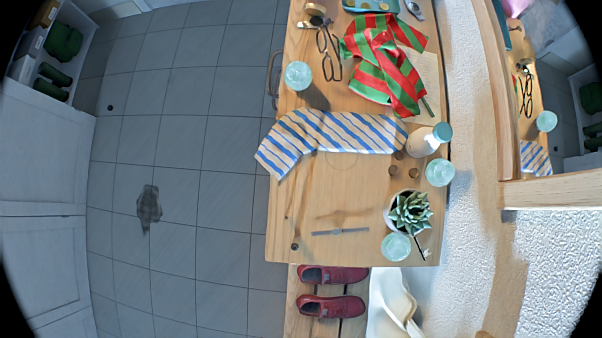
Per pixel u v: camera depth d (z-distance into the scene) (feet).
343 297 3.198
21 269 2.615
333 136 1.780
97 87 5.133
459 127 1.712
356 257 1.739
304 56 1.859
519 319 0.836
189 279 4.758
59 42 4.219
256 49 5.137
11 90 2.298
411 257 1.734
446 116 1.918
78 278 4.325
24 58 3.032
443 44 1.893
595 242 0.499
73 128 4.276
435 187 1.774
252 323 4.679
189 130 5.004
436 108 1.821
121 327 4.640
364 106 1.824
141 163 4.959
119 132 5.022
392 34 1.835
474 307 1.250
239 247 4.811
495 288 1.103
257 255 4.797
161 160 4.959
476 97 1.472
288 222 1.762
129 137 5.008
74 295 4.089
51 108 3.477
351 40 1.828
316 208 1.769
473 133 1.523
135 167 4.952
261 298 4.725
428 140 1.498
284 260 1.741
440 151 1.795
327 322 3.265
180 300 4.719
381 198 1.771
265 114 5.015
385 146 1.772
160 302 4.711
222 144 4.974
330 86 1.838
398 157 1.793
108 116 5.059
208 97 5.057
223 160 4.948
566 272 0.627
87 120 4.694
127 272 4.763
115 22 5.300
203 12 5.246
